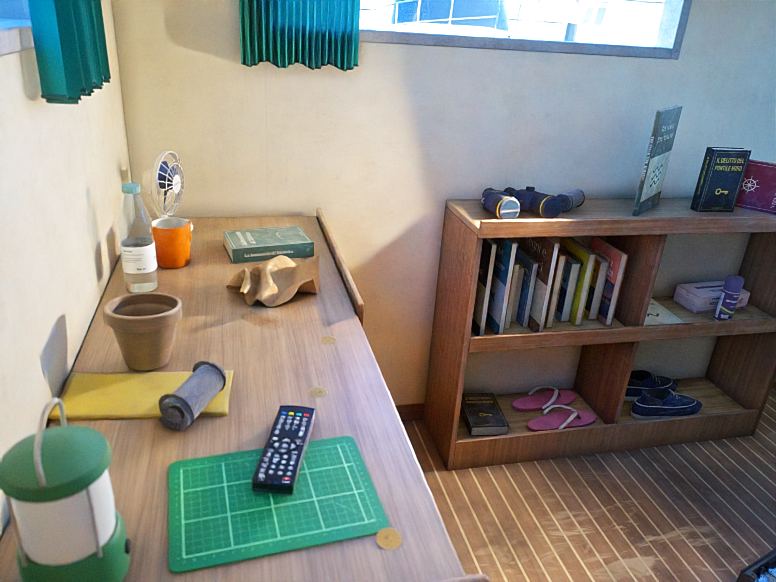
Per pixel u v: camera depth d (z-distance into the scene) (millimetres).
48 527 540
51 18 785
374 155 1726
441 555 671
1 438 675
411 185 1789
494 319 1834
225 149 1626
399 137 1721
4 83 730
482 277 1750
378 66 1627
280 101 1608
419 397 2121
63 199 961
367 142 1706
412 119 1708
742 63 1869
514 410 2110
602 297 1938
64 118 986
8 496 524
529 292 1842
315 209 1753
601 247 1932
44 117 881
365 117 1676
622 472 1970
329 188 1736
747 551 1699
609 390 2038
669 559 1657
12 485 520
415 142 1738
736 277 1959
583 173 1902
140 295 996
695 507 1845
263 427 855
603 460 2019
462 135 1761
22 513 538
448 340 1858
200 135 1597
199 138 1600
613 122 1853
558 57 1729
